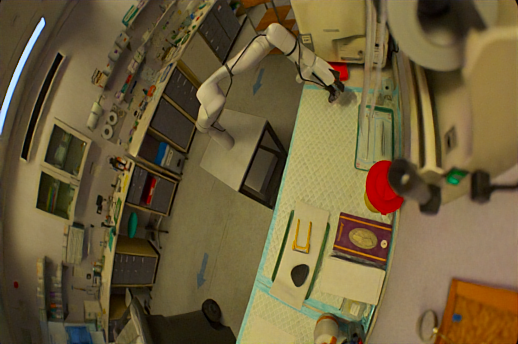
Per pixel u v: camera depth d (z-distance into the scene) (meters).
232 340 1.402
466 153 0.107
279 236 0.717
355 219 0.529
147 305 2.207
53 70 0.851
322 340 0.386
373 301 0.387
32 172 0.810
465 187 0.124
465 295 0.078
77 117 1.343
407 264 0.315
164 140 2.368
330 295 0.548
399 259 0.378
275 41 0.498
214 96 0.562
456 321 0.079
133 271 1.897
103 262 1.682
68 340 1.175
